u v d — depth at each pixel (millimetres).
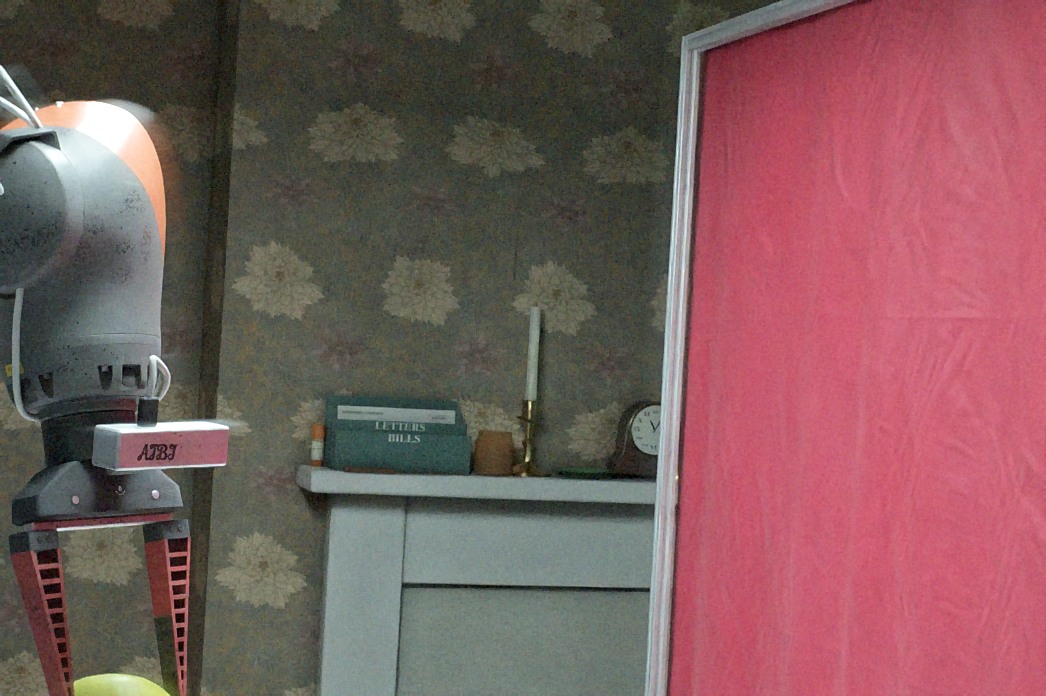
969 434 1895
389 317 3897
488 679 3953
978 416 1883
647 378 4045
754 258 2403
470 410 3945
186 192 4034
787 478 2291
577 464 4007
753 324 2397
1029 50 1826
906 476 2003
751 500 2383
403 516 3861
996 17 1885
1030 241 1799
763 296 2379
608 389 4022
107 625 4006
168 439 1298
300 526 3856
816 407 2203
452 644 3931
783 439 2309
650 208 4040
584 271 4004
